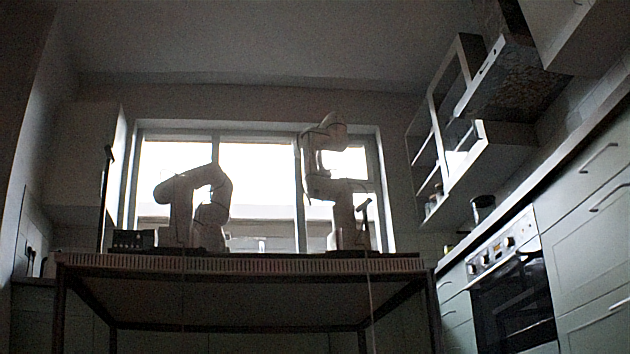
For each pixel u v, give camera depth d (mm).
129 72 3590
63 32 3101
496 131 2603
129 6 3008
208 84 3817
